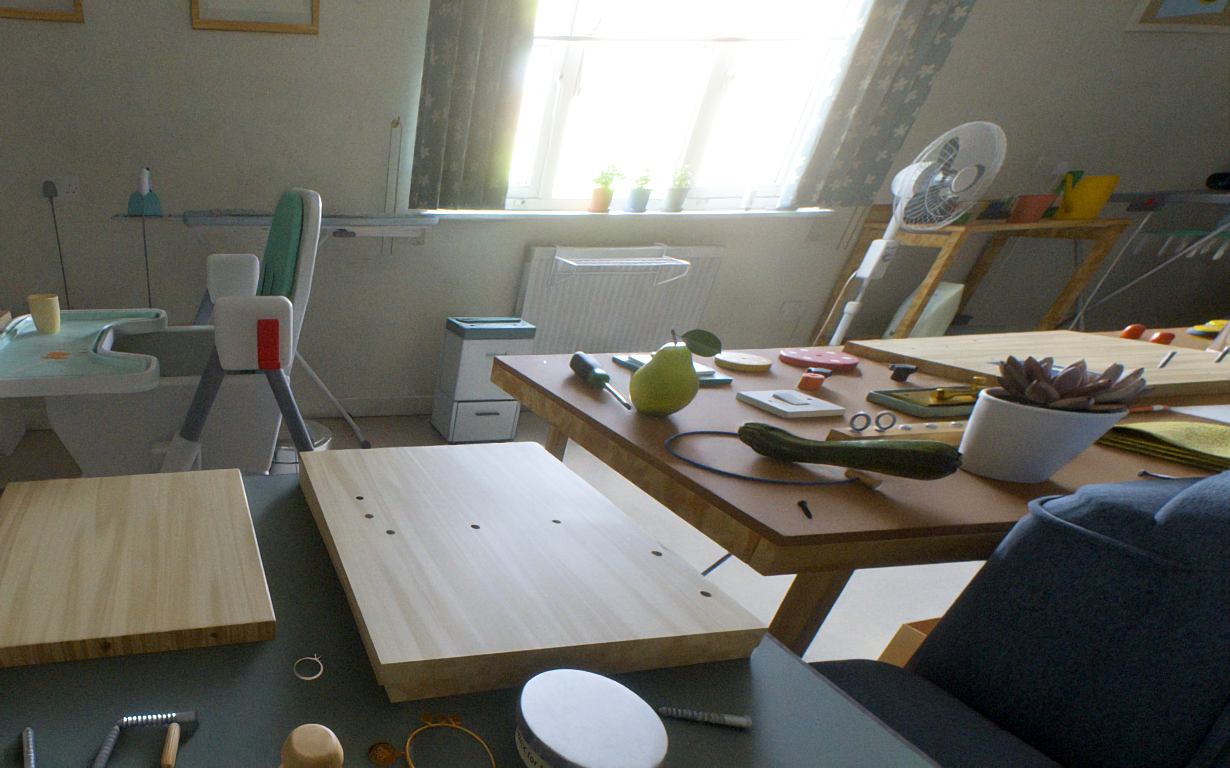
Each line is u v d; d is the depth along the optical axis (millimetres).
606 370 1004
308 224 901
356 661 431
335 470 618
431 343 2808
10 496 601
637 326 2808
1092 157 2813
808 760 363
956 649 568
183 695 402
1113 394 594
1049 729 520
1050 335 1132
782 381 960
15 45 2077
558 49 2425
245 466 1030
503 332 2384
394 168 2420
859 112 2461
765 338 3031
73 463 2435
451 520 533
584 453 2583
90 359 997
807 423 798
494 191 2407
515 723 384
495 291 2726
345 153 2370
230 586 476
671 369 775
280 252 992
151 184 2177
